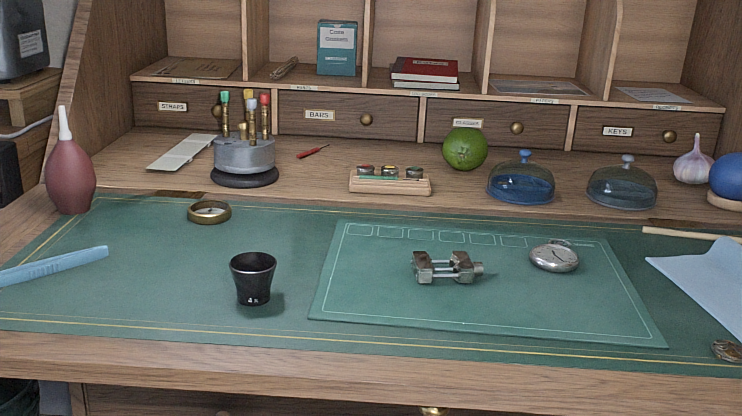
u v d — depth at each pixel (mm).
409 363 518
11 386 1363
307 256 678
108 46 967
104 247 652
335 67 1116
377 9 1175
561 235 754
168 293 598
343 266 655
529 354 535
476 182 906
